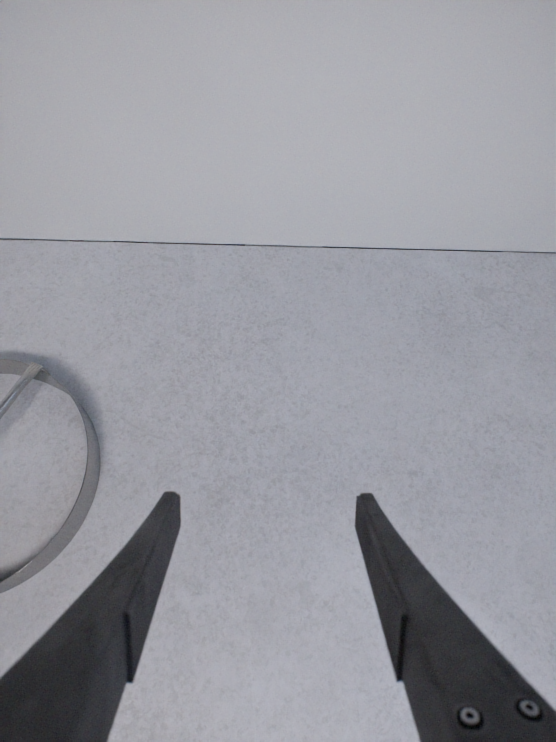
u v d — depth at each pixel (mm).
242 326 595
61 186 557
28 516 497
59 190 563
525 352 591
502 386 572
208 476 519
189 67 432
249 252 641
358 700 440
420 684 85
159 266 628
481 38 408
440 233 622
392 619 100
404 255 646
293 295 615
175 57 424
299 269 632
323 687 444
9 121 482
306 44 413
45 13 393
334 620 466
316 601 472
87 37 410
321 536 497
